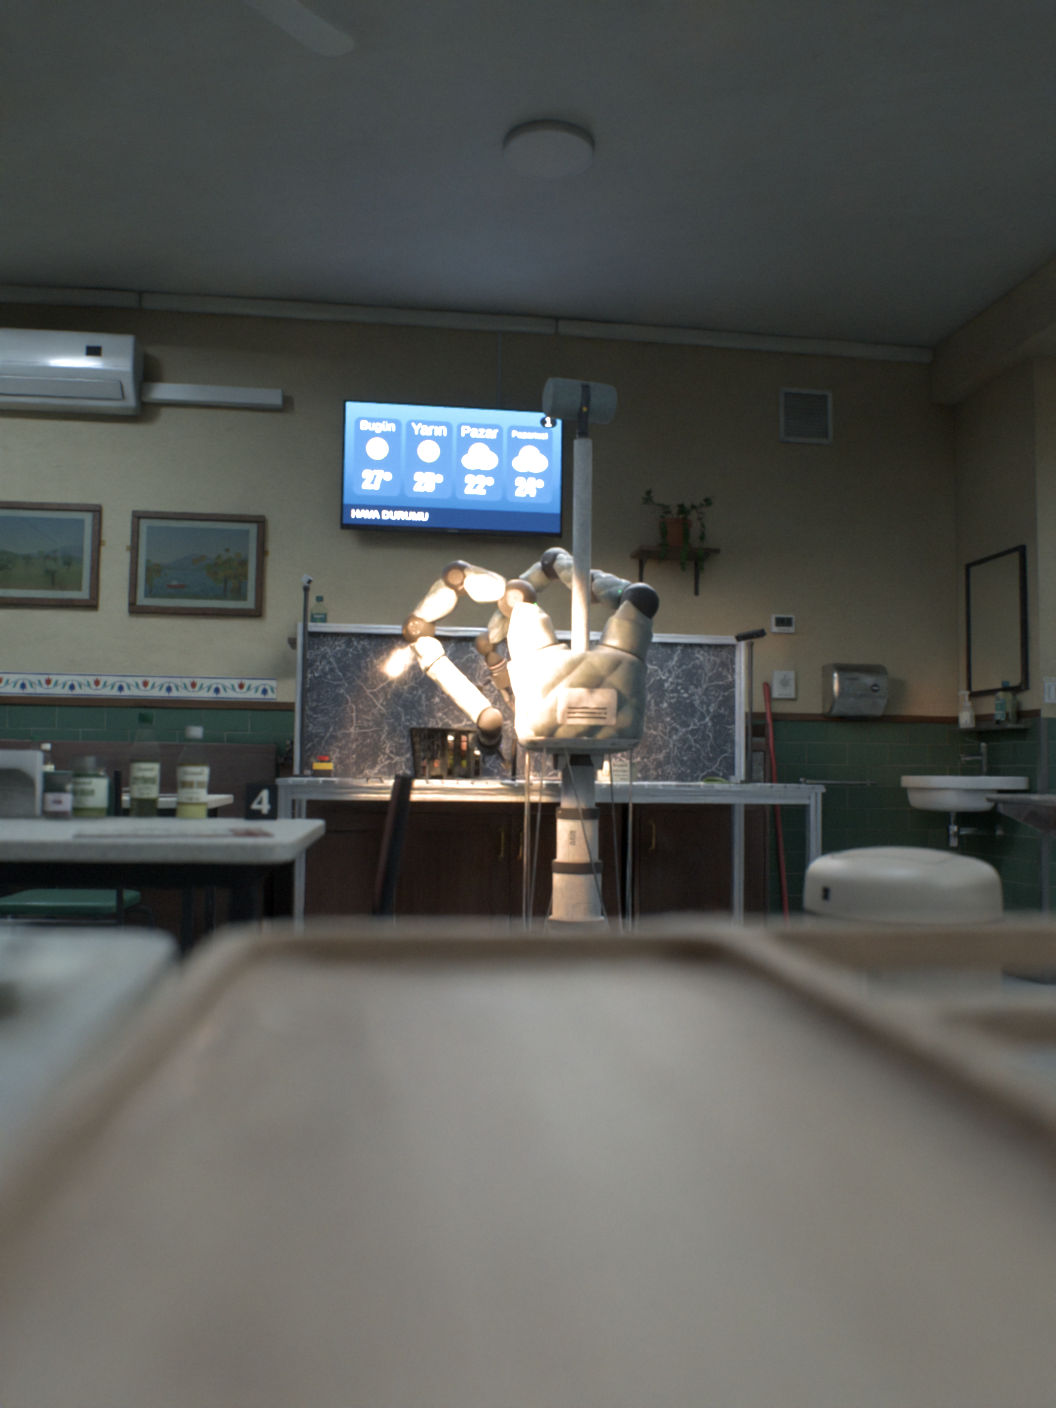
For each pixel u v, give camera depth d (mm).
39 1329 163
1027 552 4627
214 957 404
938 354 5162
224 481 4741
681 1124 267
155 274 4534
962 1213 212
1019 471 4693
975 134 3442
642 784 3464
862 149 3549
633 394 5021
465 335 4926
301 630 4124
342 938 484
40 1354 155
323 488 4799
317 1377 152
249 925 1507
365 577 4803
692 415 5055
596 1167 237
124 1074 261
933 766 5125
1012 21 2903
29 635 4591
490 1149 248
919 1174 233
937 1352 159
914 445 5203
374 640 4183
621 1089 297
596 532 4960
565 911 3104
